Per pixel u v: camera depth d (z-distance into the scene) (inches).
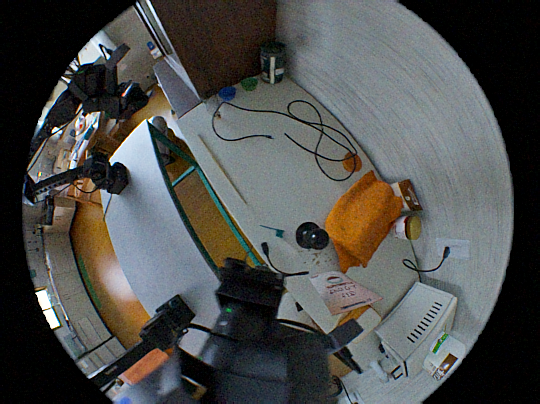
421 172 8.07
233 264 5.70
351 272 12.77
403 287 12.47
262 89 14.28
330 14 3.30
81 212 46.55
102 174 9.88
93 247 45.00
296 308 31.22
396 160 10.34
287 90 14.28
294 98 14.17
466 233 4.36
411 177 9.53
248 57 11.05
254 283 4.95
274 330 4.29
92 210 46.67
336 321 11.64
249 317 4.19
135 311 42.92
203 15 3.48
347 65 7.38
